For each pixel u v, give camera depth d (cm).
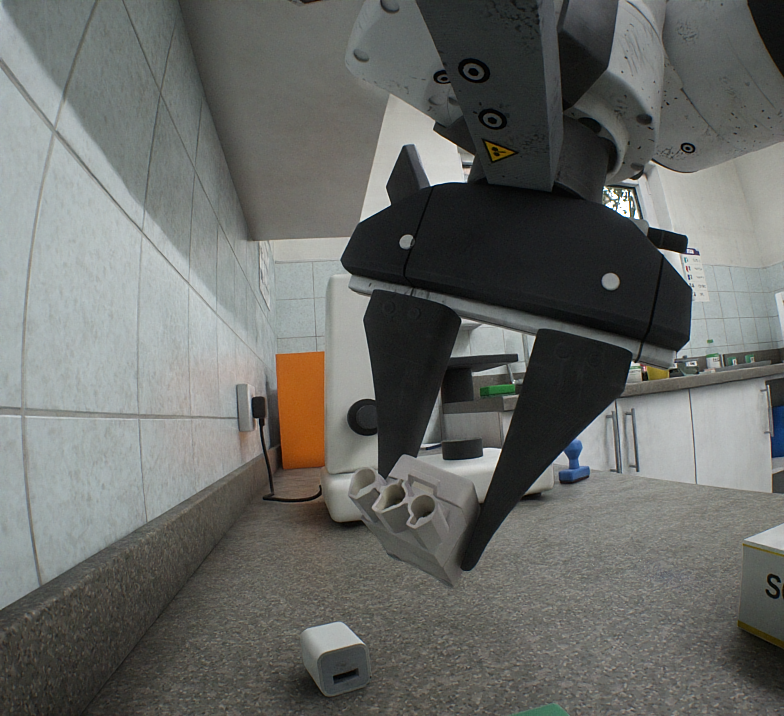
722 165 227.8
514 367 183.0
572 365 13.3
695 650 16.0
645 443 124.9
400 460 14.8
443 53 9.7
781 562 14.5
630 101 13.0
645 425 125.8
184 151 45.4
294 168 76.5
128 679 17.3
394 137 190.1
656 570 26.7
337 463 57.5
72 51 19.0
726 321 208.3
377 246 16.4
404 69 15.5
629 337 13.6
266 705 16.4
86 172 23.3
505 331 184.6
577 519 43.6
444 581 14.7
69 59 18.9
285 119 62.0
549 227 14.0
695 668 14.6
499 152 12.8
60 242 20.7
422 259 15.5
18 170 16.1
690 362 173.6
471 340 181.6
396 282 17.2
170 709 15.3
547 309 14.0
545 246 13.9
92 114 23.0
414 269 15.6
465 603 27.1
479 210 15.1
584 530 39.4
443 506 12.9
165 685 17.3
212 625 24.9
